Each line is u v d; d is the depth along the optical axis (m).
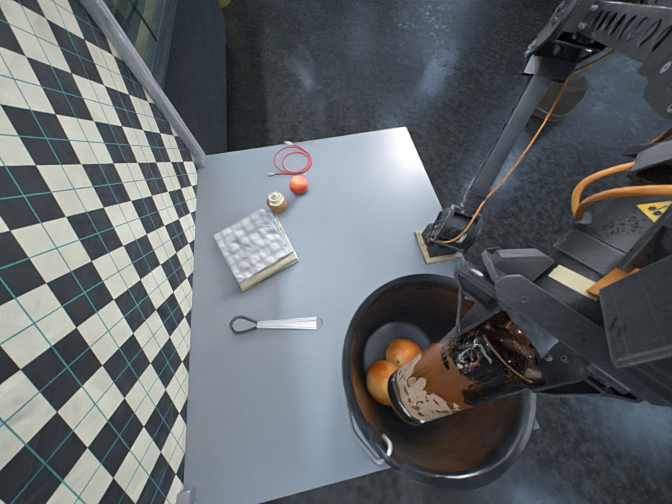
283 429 0.570
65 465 0.323
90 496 0.346
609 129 2.073
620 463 1.159
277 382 0.609
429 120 2.109
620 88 2.296
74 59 0.453
